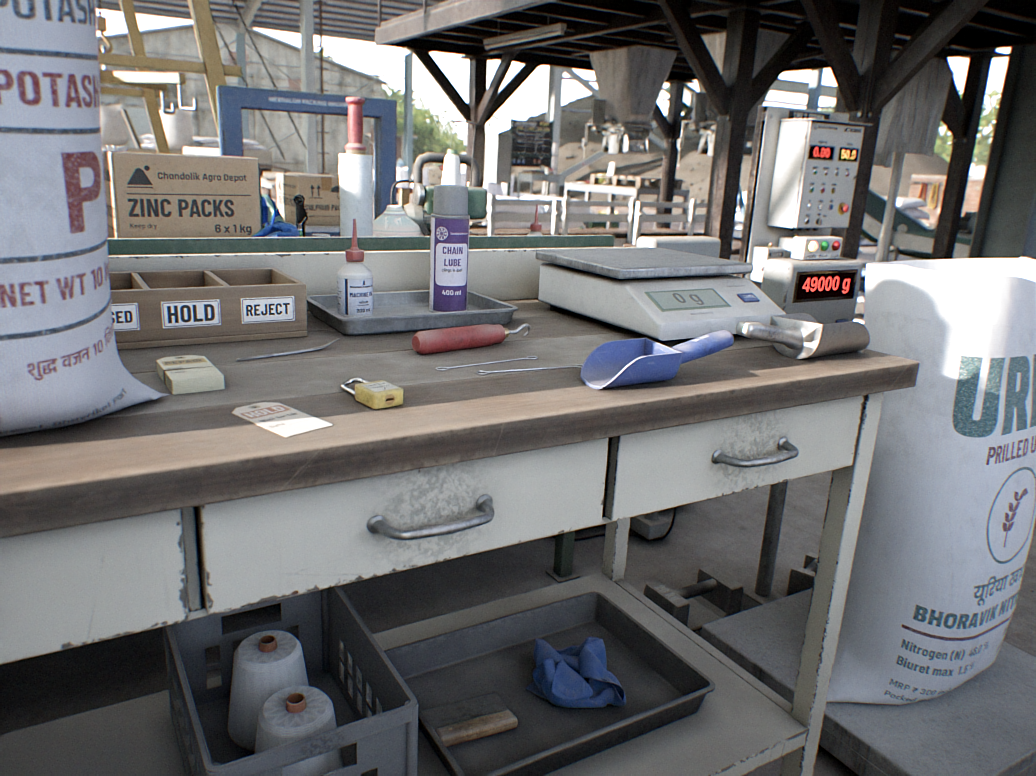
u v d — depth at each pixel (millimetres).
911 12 5828
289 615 1383
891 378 1165
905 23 5945
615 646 1570
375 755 1073
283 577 782
